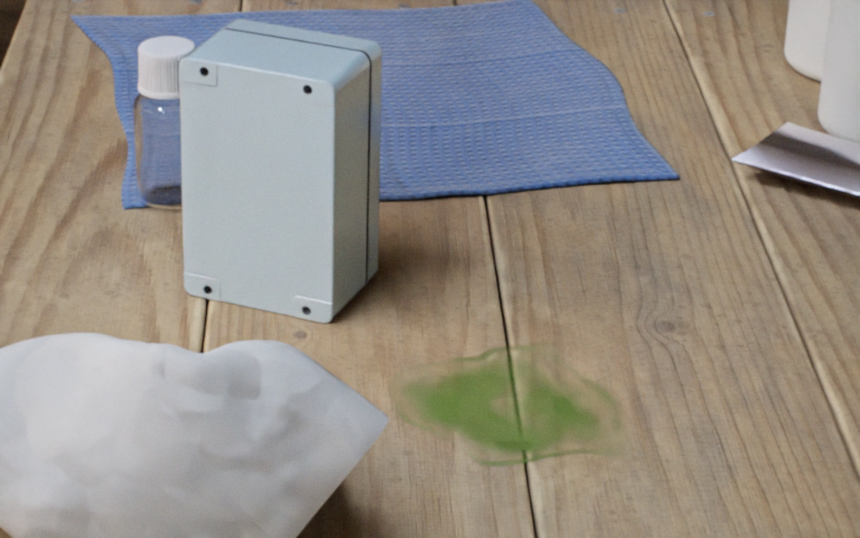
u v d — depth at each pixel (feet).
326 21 4.682
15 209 3.784
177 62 3.678
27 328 3.391
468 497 2.997
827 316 3.529
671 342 3.428
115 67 4.391
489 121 4.208
